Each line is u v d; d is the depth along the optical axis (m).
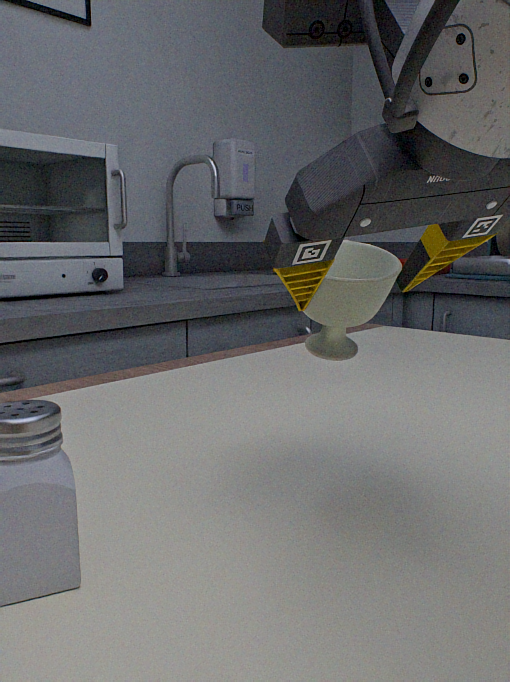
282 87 2.035
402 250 2.270
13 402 0.308
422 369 0.820
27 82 1.376
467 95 0.207
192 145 1.769
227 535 0.357
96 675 0.242
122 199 1.068
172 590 0.301
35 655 0.253
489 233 0.343
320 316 0.378
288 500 0.405
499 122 0.211
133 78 1.588
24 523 0.283
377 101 2.272
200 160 1.515
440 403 0.649
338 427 0.564
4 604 0.286
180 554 0.335
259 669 0.245
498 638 0.265
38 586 0.292
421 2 0.216
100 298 1.025
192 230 1.810
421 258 0.362
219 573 0.316
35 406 0.300
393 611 0.284
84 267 1.063
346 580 0.310
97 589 0.301
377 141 0.258
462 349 0.973
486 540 0.352
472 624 0.274
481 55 0.196
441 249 0.344
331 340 0.405
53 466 0.291
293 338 1.096
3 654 0.254
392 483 0.434
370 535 0.357
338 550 0.340
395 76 0.234
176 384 0.732
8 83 1.344
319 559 0.330
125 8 1.544
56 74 1.426
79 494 0.414
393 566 0.323
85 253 1.061
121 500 0.405
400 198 0.267
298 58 2.079
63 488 0.289
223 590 0.301
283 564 0.325
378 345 1.009
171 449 0.504
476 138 0.219
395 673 0.243
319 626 0.273
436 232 0.344
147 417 0.595
